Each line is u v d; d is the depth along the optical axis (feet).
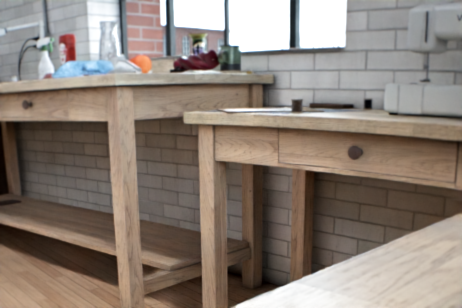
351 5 6.088
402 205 6.415
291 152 4.992
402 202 6.404
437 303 0.974
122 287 6.362
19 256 9.635
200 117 5.412
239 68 6.916
